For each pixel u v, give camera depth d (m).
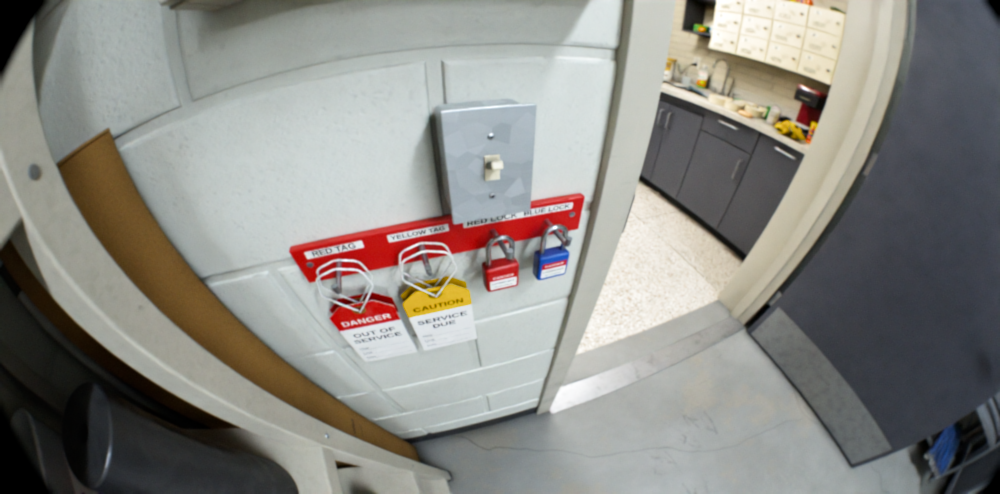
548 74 0.254
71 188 0.075
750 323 1.373
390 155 0.261
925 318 0.476
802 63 1.137
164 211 0.195
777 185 1.344
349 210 0.283
